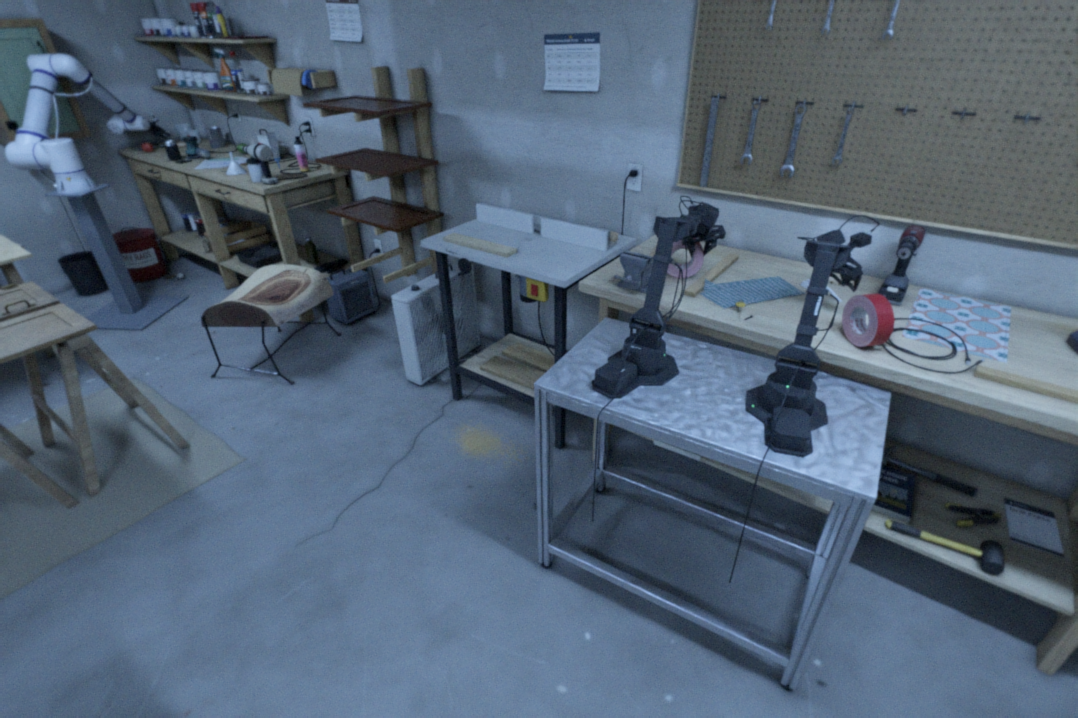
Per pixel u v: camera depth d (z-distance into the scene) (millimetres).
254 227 4457
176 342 3536
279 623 1893
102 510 2339
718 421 1472
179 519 2292
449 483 2442
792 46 1886
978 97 1644
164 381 3160
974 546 1815
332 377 3168
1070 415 1342
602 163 2505
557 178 2684
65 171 3333
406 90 3018
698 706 1648
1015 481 2062
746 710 1636
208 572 2071
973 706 1636
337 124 3488
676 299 1909
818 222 2077
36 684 1732
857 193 1937
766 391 1479
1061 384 1451
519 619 1892
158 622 1903
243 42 3337
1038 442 1963
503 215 2596
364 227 3791
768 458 1348
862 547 2120
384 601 1958
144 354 3417
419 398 2983
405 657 1787
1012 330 1693
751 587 1982
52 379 3196
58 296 4150
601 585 1998
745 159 2109
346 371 3219
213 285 4275
